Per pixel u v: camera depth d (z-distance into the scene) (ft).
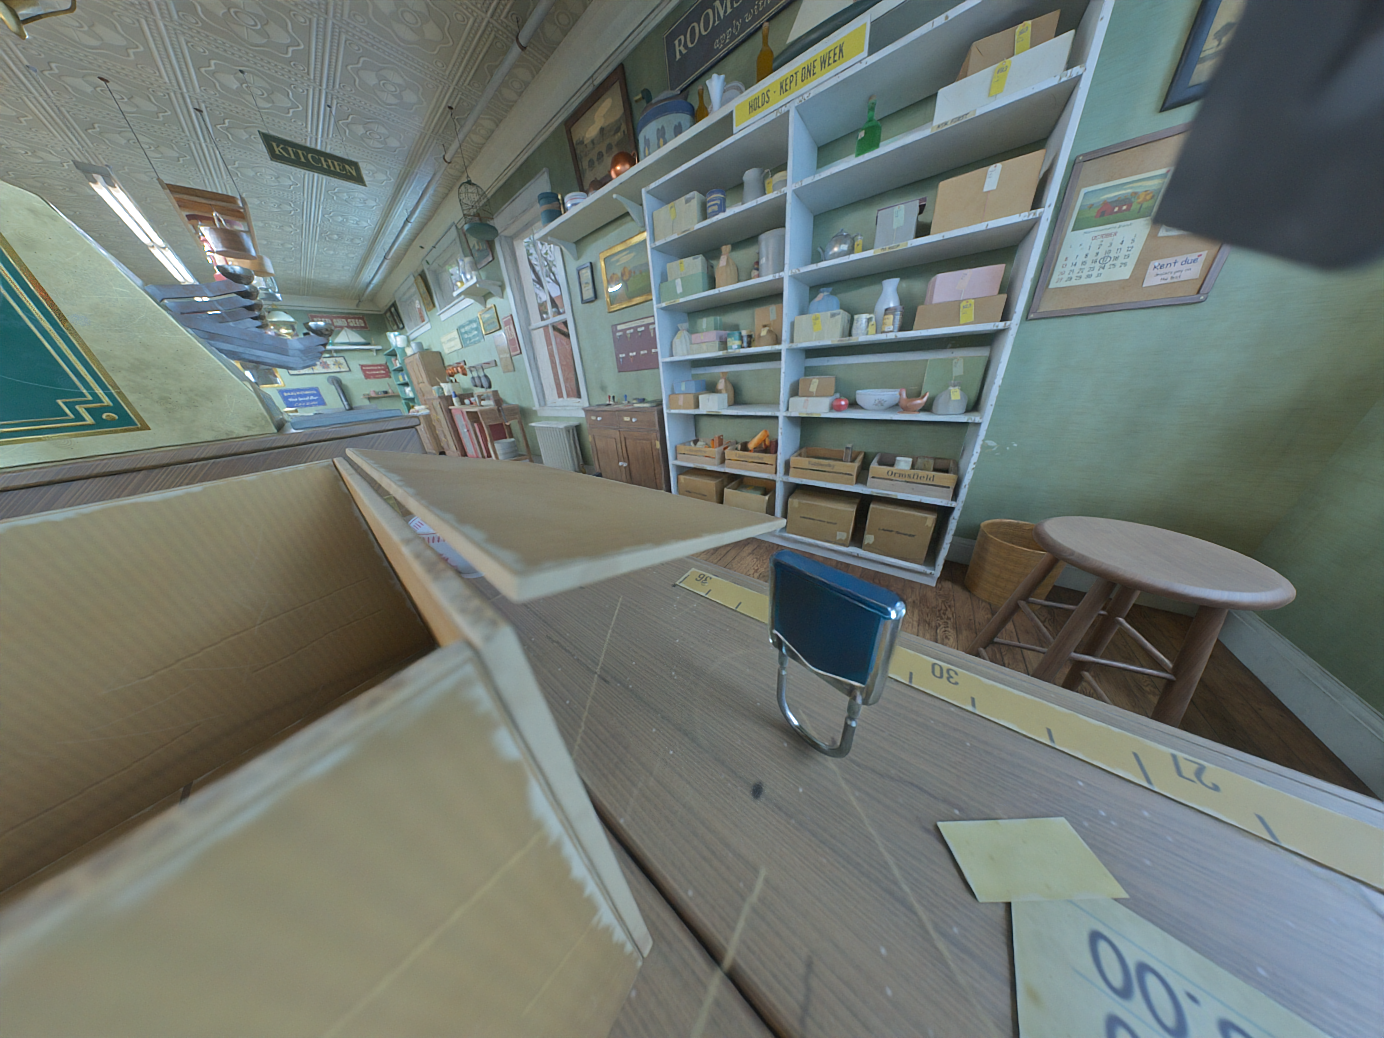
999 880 0.289
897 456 5.185
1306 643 2.795
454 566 0.795
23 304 0.731
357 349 20.236
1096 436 3.836
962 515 5.054
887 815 0.345
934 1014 0.232
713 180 5.062
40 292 0.744
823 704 0.471
